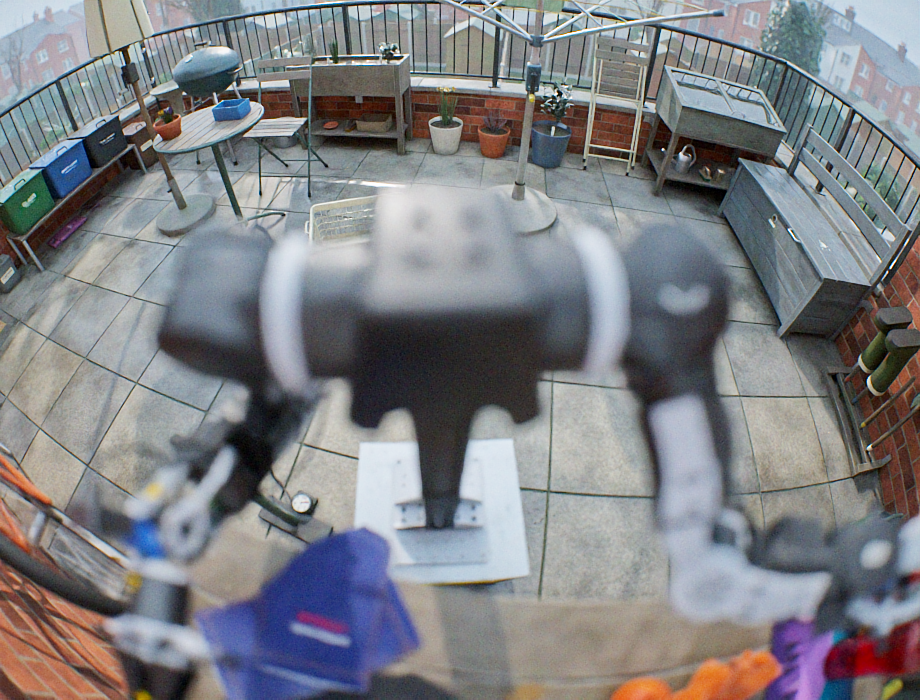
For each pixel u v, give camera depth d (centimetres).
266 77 229.1
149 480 113.6
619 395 141.1
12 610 28.3
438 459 38.3
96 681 27.9
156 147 160.8
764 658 18.1
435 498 49.9
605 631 29.4
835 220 155.2
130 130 282.8
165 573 20.2
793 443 112.1
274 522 107.0
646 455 22.7
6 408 122.7
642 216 229.5
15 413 122.1
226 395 144.1
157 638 15.6
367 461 82.8
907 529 9.0
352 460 126.4
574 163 279.6
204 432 32.2
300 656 28.0
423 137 312.0
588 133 258.9
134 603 17.0
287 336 21.0
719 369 21.5
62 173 211.3
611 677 24.9
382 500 76.0
